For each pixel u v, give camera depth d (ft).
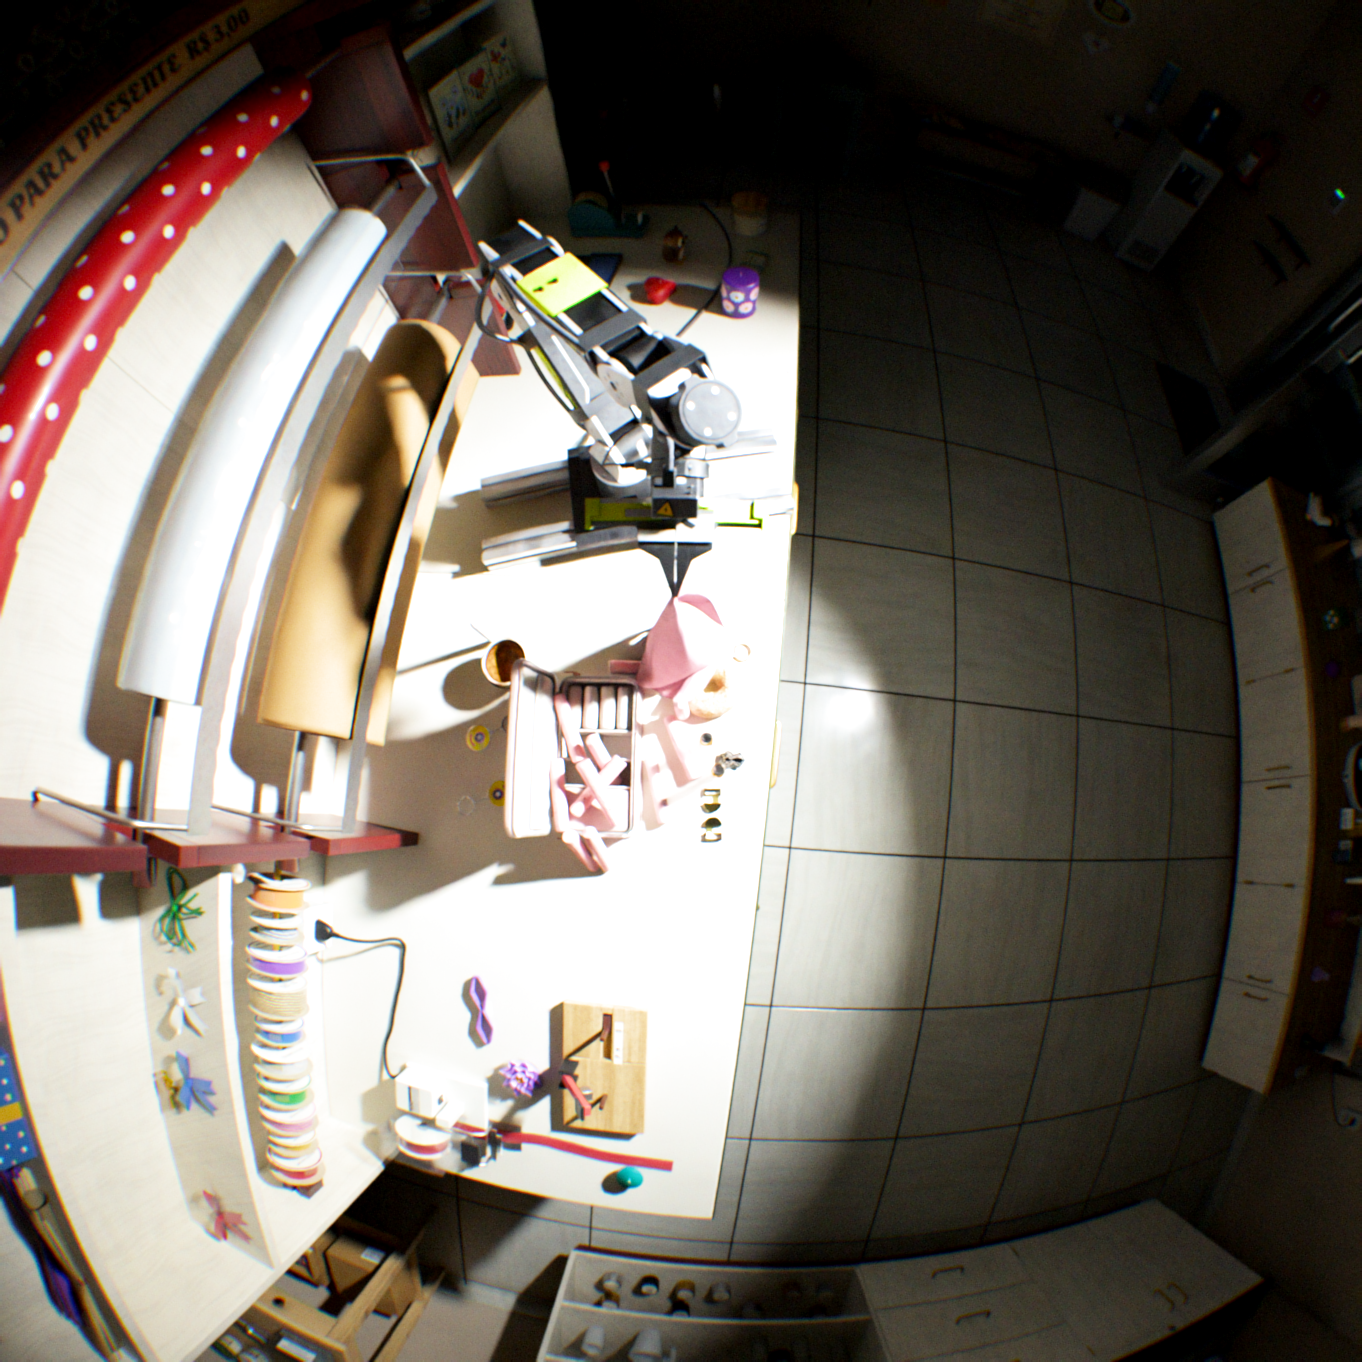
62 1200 0.390
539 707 2.439
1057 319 6.827
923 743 5.722
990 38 4.202
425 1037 2.502
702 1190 2.365
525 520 2.958
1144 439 6.456
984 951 5.354
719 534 2.938
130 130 0.331
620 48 5.552
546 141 2.715
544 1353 2.782
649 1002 2.556
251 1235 1.111
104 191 0.546
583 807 2.476
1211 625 5.973
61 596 0.984
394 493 2.139
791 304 3.235
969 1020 5.226
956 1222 4.730
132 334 0.964
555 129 2.612
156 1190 0.984
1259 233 4.477
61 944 0.942
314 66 0.800
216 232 1.102
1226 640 5.941
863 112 6.585
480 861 2.665
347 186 1.556
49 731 0.978
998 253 7.084
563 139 6.735
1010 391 6.506
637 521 1.891
